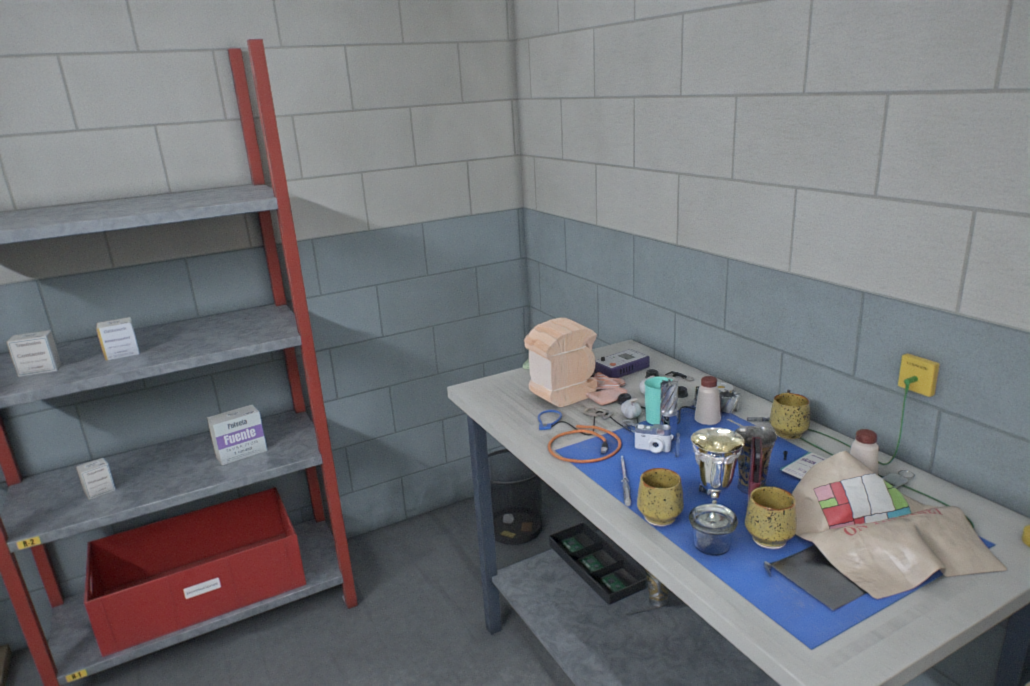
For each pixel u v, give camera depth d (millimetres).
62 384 1816
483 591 2249
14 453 2161
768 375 1809
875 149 1419
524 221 2777
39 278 2062
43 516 1974
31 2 1877
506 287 2825
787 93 1574
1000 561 1188
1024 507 1312
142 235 2158
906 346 1452
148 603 2106
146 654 2282
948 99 1275
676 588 1203
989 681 1451
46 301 2087
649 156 2033
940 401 1413
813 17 1477
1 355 2057
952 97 1268
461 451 2948
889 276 1452
